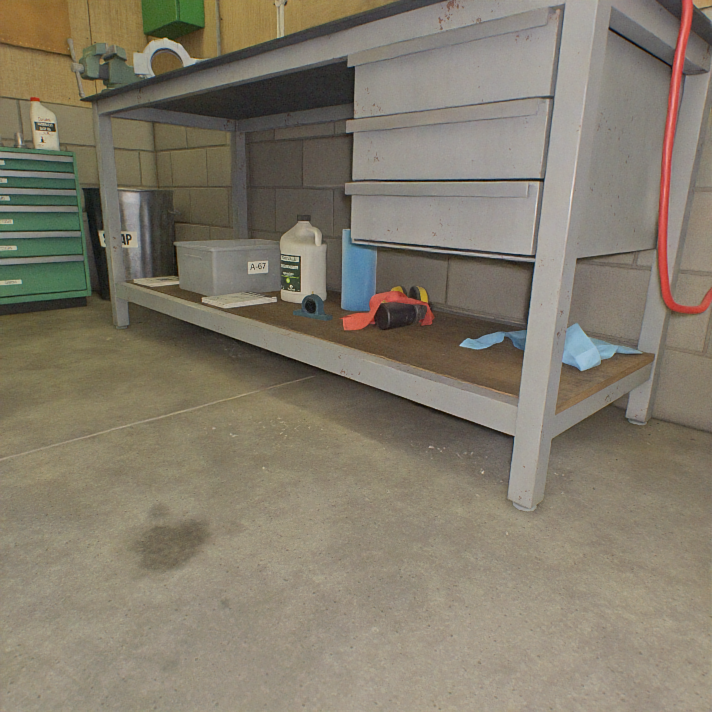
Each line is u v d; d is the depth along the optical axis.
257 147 2.515
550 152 0.851
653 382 1.382
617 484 1.115
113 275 2.217
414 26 0.993
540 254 0.892
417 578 0.820
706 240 1.315
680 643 0.711
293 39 1.194
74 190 2.514
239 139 2.485
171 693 0.619
